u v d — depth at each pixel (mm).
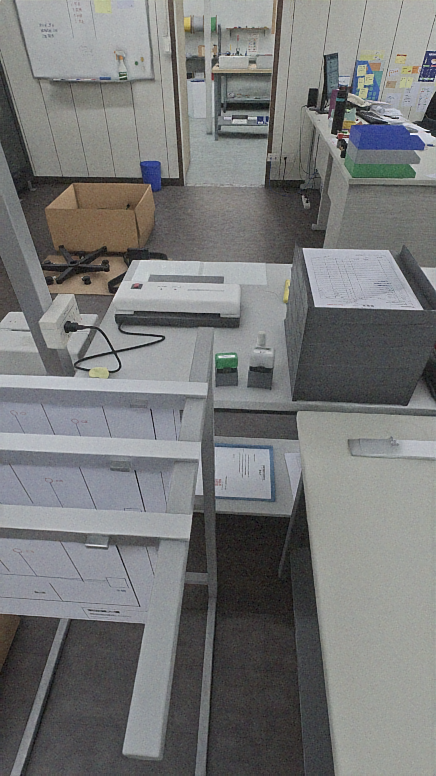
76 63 3783
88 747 1025
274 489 1354
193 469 428
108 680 1129
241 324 1128
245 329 1109
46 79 3891
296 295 896
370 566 619
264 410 973
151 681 291
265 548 1409
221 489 1363
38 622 1238
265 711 1078
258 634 1212
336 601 582
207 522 947
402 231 2337
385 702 496
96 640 1202
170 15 3517
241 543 1423
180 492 407
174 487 411
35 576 478
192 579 1191
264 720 1064
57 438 452
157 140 4185
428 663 526
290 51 3638
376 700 497
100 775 987
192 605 1273
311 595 1068
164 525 374
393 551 636
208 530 973
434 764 455
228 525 1474
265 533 1450
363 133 2229
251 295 1246
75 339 1434
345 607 576
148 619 321
